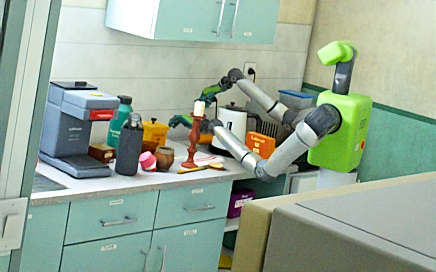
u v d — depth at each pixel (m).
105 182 3.361
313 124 3.439
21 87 1.982
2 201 1.983
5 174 1.988
